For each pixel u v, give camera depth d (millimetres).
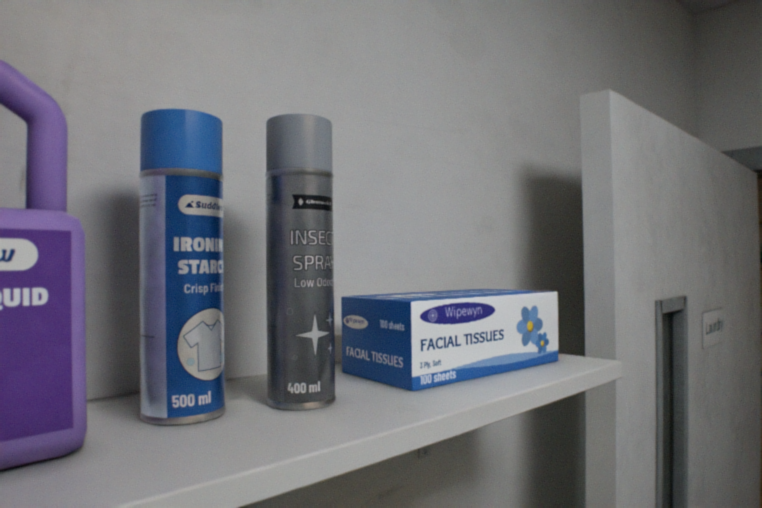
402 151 713
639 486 771
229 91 548
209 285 394
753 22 1412
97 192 461
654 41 1327
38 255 294
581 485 1019
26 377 287
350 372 555
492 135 848
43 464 298
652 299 817
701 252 1010
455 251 781
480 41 835
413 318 480
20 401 285
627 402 741
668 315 940
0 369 278
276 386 423
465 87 806
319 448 329
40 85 432
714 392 1060
